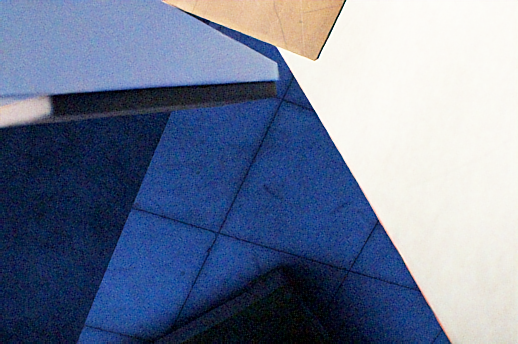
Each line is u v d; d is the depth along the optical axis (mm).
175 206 1432
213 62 76
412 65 274
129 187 1396
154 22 69
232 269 1527
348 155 302
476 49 235
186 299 1545
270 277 1528
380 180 270
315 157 1432
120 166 1372
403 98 272
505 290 187
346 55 337
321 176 1455
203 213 1450
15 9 57
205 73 75
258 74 82
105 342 1565
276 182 1444
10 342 1525
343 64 337
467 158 222
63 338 1542
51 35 59
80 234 1427
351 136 305
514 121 205
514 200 194
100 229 1429
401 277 1615
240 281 1545
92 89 63
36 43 58
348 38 341
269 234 1500
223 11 349
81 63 62
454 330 201
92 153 1349
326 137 1415
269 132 1390
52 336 1535
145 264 1485
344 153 307
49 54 59
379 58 303
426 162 243
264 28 356
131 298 1520
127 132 1341
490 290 192
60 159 1344
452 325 203
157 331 1573
